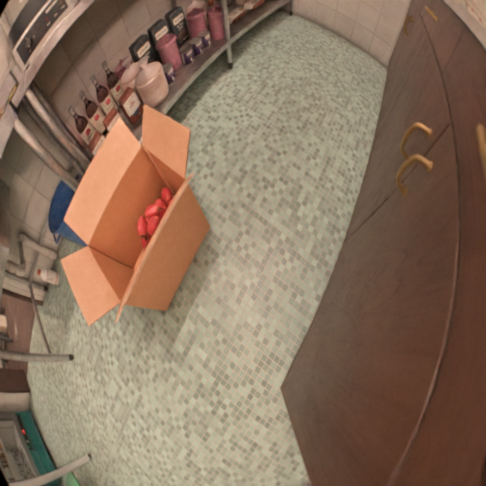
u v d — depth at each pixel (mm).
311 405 365
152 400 727
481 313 77
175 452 665
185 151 539
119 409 704
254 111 1070
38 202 653
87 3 223
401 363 178
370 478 116
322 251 869
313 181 951
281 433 691
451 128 188
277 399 730
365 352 278
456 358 93
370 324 305
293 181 953
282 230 897
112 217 630
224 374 761
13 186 414
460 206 152
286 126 1037
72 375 725
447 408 77
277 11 1442
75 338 783
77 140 786
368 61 1240
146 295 625
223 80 1153
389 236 368
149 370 762
